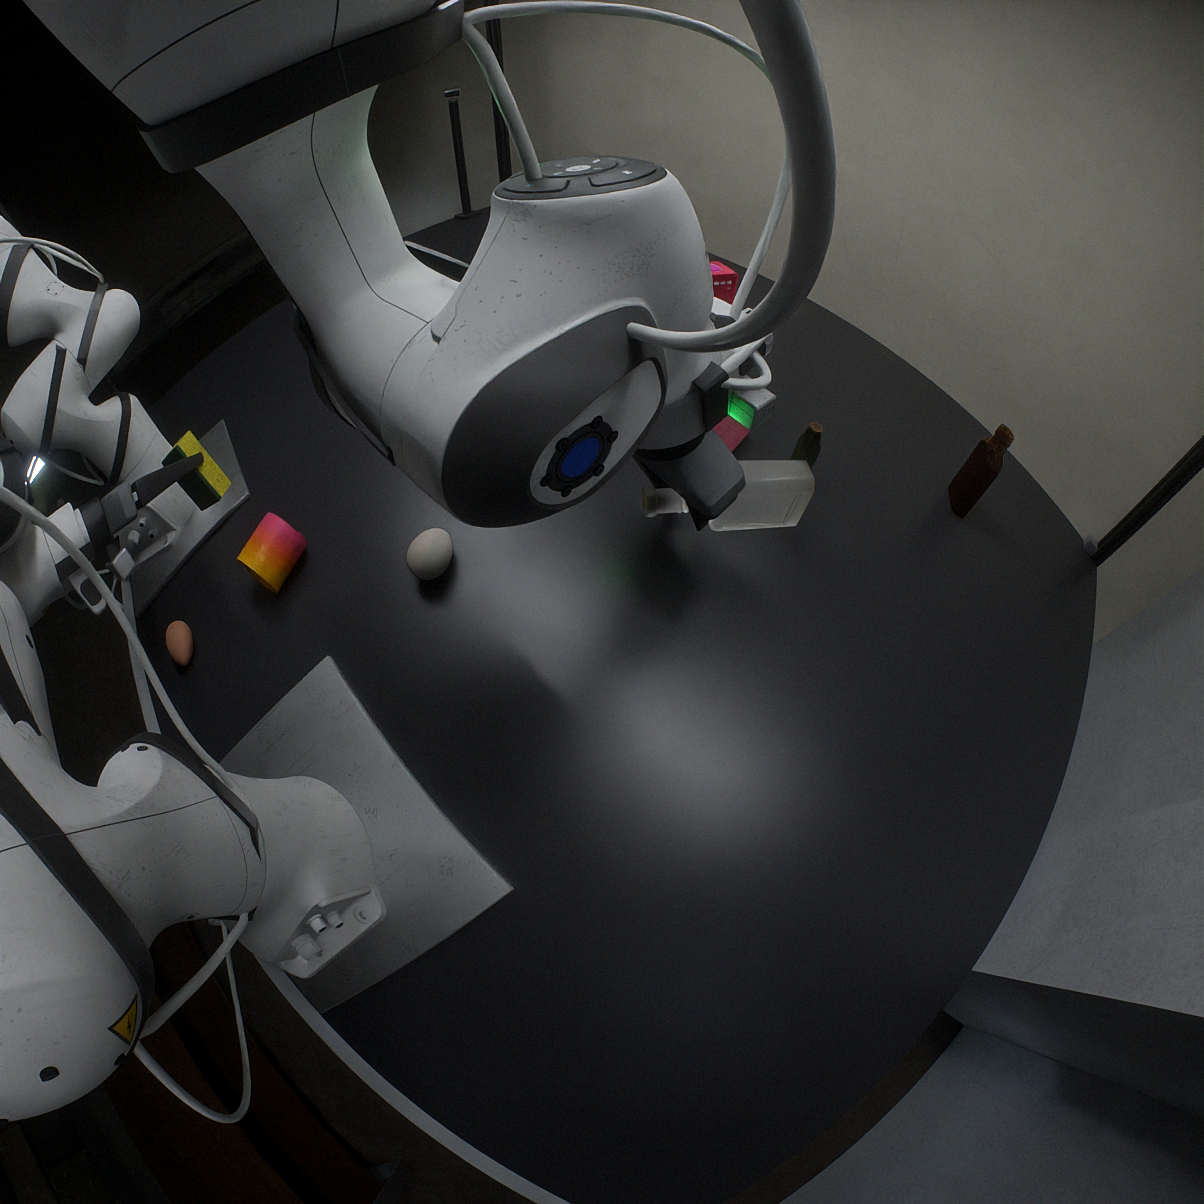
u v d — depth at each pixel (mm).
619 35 484
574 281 139
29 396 165
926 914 293
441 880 332
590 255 134
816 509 501
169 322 2607
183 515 498
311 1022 248
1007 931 350
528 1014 281
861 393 607
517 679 421
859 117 406
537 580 464
